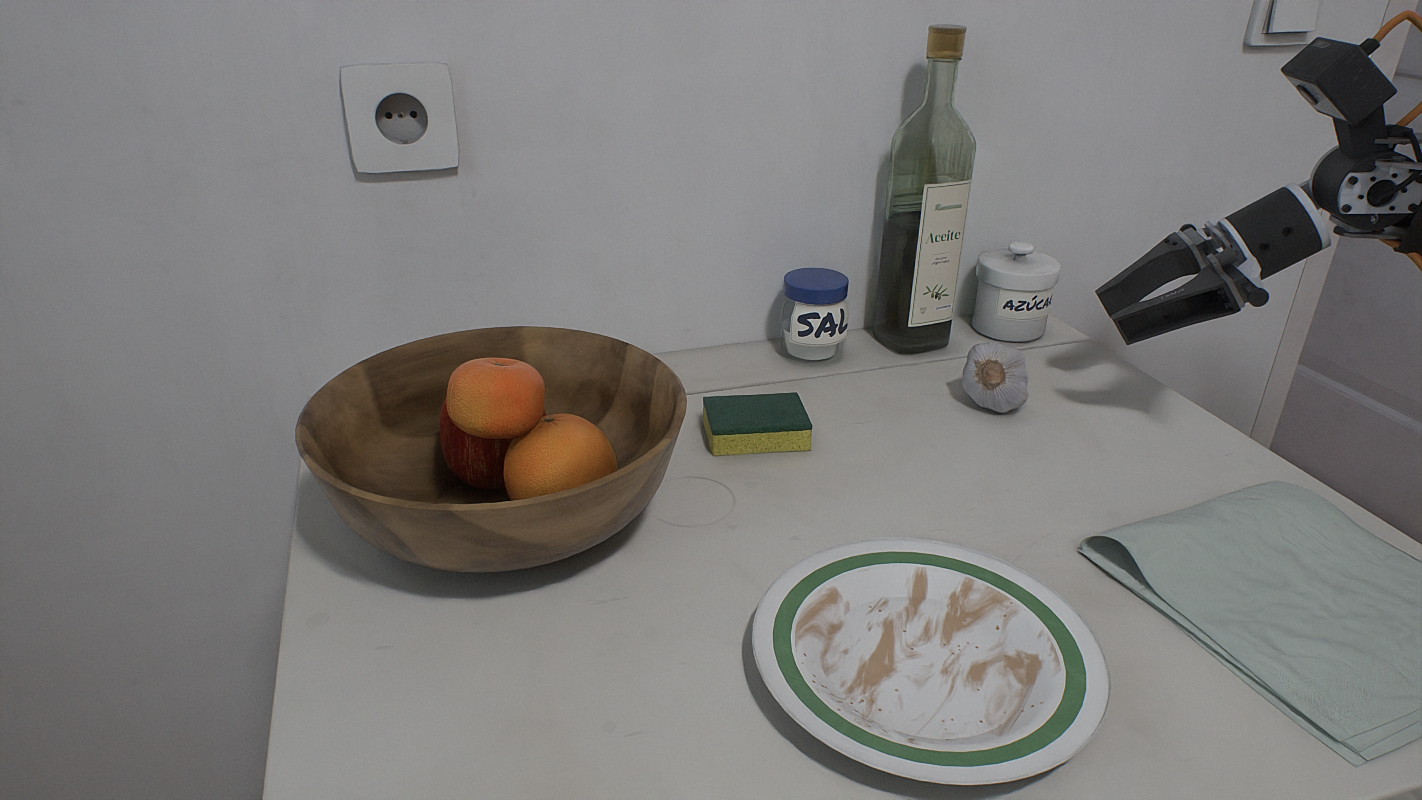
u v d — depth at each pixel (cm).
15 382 75.8
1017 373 79.5
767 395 79.0
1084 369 89.5
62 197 71.0
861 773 48.1
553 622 57.7
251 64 70.8
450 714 51.2
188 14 68.2
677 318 90.9
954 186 84.6
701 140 83.7
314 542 64.5
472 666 54.4
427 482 68.6
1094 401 83.8
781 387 85.5
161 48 68.6
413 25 72.8
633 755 48.9
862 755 46.6
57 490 80.6
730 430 74.0
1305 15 94.8
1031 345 94.2
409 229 79.6
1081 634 54.5
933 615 57.9
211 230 75.1
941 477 72.6
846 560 60.5
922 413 81.5
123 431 80.0
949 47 80.3
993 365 79.7
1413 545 65.6
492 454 65.3
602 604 59.2
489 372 59.7
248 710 96.3
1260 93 99.5
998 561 60.3
